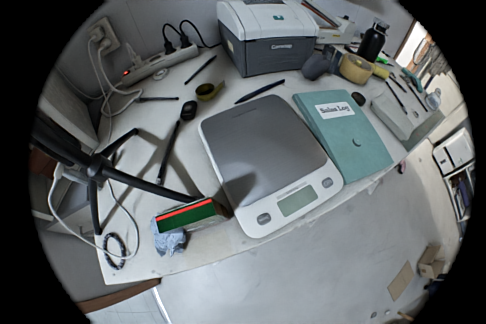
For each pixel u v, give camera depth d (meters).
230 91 0.316
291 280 0.763
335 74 0.346
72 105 0.225
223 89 0.320
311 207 0.199
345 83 0.335
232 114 0.255
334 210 0.918
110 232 0.201
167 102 0.312
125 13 0.204
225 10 0.231
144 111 0.306
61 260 0.226
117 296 0.392
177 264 0.188
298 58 0.313
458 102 0.570
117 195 0.228
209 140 0.235
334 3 0.359
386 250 0.778
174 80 0.346
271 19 0.225
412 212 0.862
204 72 0.352
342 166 0.231
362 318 0.592
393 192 0.941
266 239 0.204
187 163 0.250
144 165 0.251
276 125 0.244
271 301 0.714
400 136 0.258
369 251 0.792
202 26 0.362
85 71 0.268
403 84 0.368
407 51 0.992
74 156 0.108
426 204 0.872
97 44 0.216
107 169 0.151
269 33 0.238
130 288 0.497
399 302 0.578
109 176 0.152
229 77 0.338
